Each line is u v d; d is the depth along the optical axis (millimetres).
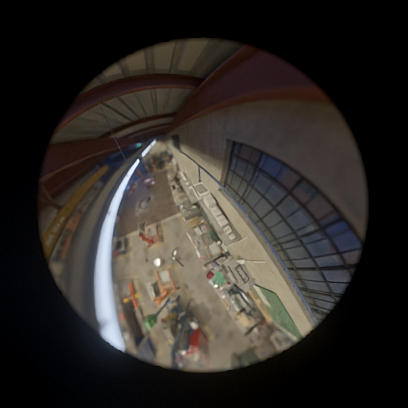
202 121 606
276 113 132
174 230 2941
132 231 2743
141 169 7105
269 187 416
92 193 2307
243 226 770
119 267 1627
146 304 1046
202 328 725
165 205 3723
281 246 407
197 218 2264
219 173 831
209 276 1307
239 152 525
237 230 910
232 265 966
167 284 1657
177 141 2160
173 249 2471
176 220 3223
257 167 450
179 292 1525
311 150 99
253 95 118
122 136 1177
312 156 106
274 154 260
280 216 403
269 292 439
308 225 204
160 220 3197
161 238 2699
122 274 1494
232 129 399
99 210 168
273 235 479
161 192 4334
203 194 1178
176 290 1560
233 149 582
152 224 3054
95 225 133
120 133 905
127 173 444
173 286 1545
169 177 3641
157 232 2685
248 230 707
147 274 1759
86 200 1762
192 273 1974
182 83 204
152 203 3811
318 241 142
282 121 135
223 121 412
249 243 741
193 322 761
